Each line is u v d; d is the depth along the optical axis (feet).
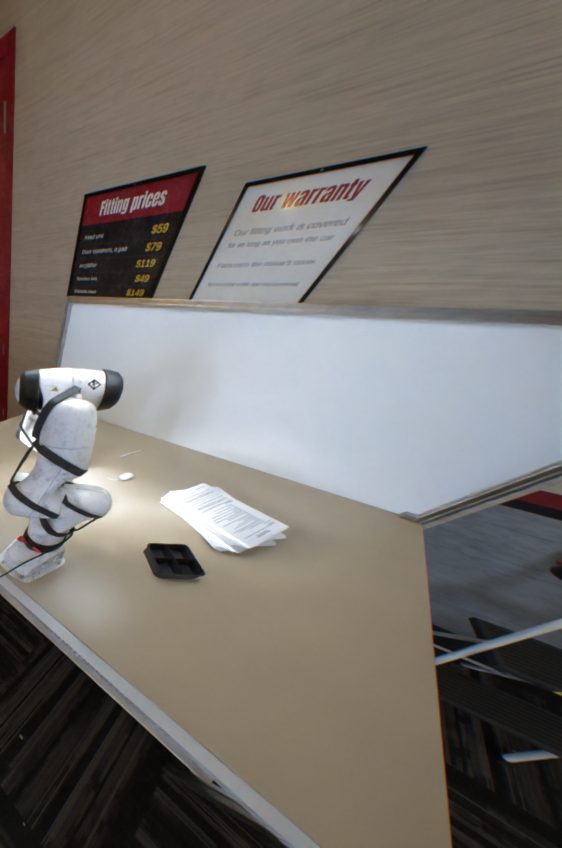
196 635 2.125
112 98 3.571
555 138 1.974
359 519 3.149
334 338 2.764
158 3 2.929
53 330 6.281
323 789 1.480
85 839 2.671
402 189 2.478
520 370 2.204
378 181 2.526
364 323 2.586
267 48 2.606
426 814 1.409
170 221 3.752
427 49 2.124
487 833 2.691
